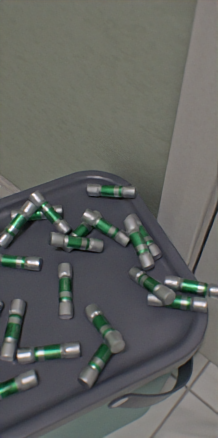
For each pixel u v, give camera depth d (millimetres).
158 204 511
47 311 399
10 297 407
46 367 370
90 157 551
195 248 516
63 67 469
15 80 558
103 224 430
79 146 552
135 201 462
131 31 369
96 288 413
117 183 476
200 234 490
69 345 367
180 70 359
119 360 374
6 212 462
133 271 407
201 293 391
